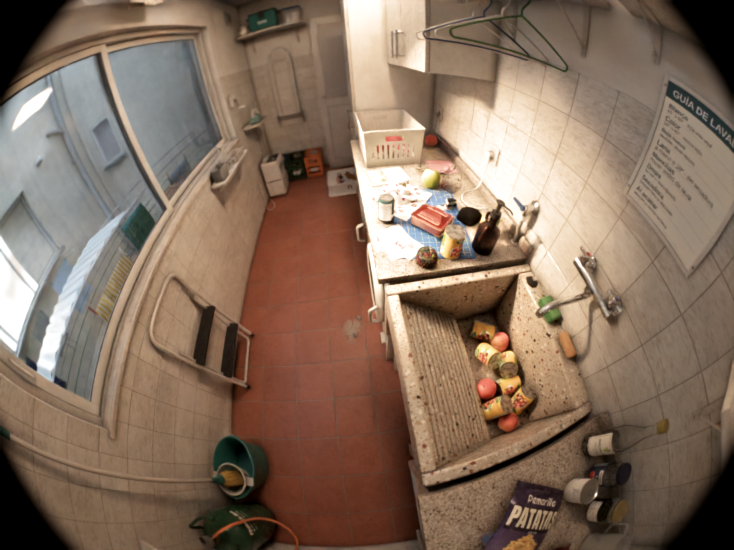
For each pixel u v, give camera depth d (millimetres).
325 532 806
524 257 809
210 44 1035
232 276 1696
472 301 902
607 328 432
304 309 1764
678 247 186
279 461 1093
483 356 825
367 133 1083
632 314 341
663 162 178
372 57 1089
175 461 627
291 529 802
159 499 403
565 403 517
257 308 1785
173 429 716
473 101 914
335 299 1806
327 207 2530
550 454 389
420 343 724
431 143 1402
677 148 124
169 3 383
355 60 1096
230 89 1558
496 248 844
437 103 1313
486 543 255
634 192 293
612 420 347
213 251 1447
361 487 1002
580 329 547
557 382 572
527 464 390
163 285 900
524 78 536
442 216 893
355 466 1086
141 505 294
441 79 1143
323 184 2846
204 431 937
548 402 604
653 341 261
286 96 2257
